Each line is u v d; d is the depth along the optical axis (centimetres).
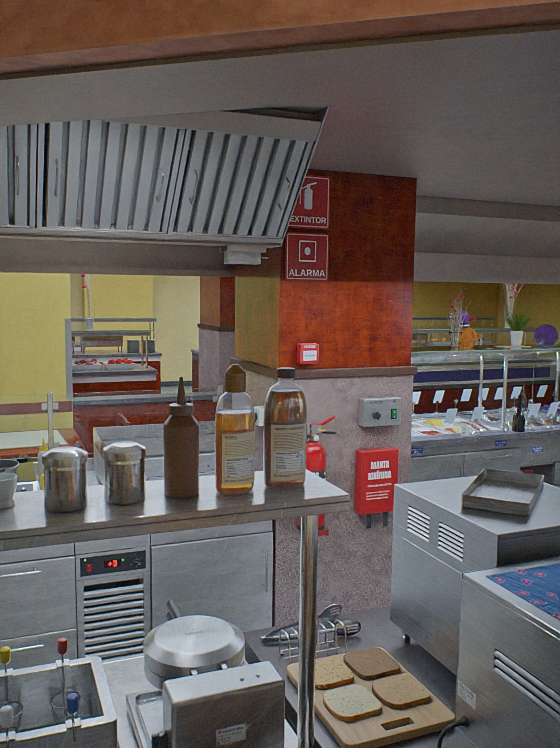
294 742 140.9
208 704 118.9
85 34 26.0
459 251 427.2
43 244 339.8
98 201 211.2
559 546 146.7
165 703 121.3
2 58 27.1
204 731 119.2
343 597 334.4
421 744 137.5
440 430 474.6
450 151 264.7
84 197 205.6
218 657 135.4
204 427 364.8
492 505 154.9
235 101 32.3
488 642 125.1
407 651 173.8
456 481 180.2
